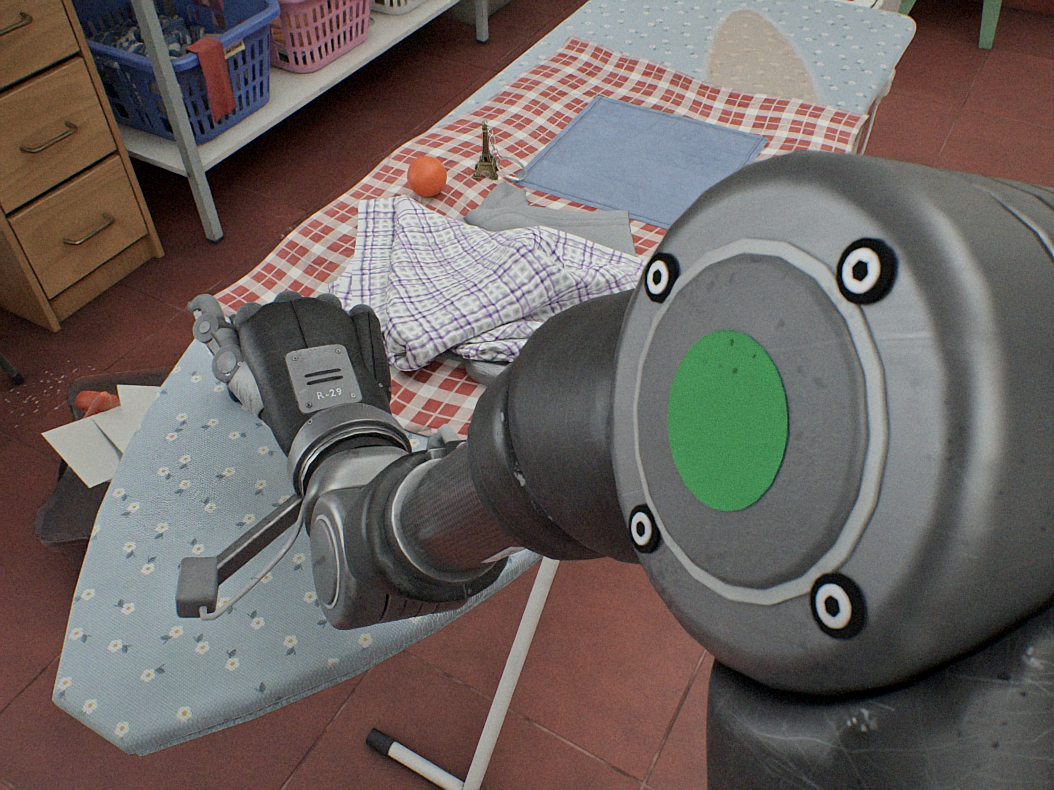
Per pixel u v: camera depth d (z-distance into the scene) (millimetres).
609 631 1473
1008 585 120
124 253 2114
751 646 147
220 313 543
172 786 1308
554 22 3107
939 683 128
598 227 792
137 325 2017
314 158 2505
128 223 2068
